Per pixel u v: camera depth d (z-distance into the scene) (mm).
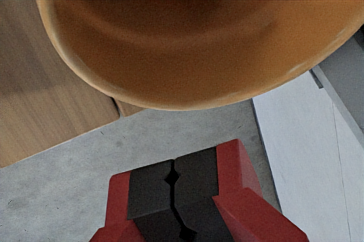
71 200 1996
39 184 1909
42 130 478
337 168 1187
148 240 156
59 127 481
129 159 1951
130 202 155
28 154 490
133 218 152
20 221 1991
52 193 1950
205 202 149
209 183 151
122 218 152
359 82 812
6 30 413
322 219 1559
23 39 421
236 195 145
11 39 419
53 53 436
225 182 149
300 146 1449
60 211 2015
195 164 157
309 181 1519
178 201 150
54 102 464
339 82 818
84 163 1906
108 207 157
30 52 430
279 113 1535
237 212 141
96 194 2011
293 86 1264
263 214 138
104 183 1989
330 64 837
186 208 150
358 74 819
